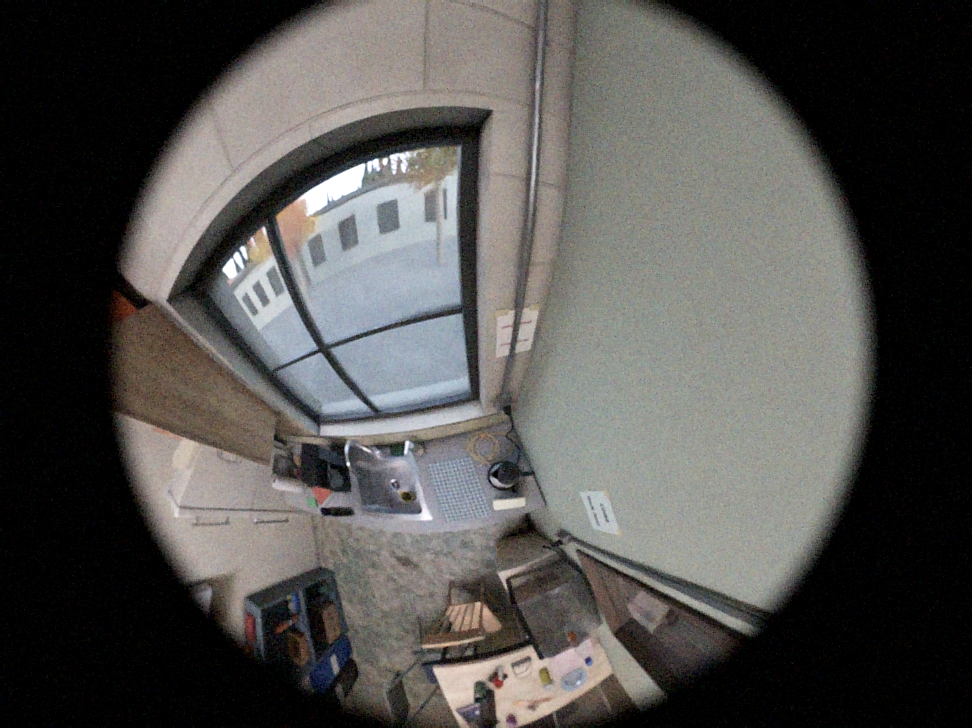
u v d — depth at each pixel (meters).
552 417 0.554
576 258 0.303
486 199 0.244
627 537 0.130
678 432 0.119
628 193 0.112
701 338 0.088
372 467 0.847
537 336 0.560
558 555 0.426
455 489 0.736
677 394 0.132
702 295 0.074
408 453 0.852
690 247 0.067
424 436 0.880
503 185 0.214
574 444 0.434
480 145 0.166
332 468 0.584
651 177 0.059
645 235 0.130
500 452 0.913
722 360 0.055
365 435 0.725
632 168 0.073
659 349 0.168
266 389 0.245
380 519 0.485
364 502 0.547
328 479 0.413
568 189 0.222
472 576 0.558
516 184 0.215
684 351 0.120
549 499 0.641
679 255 0.089
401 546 0.712
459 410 0.890
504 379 0.684
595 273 0.269
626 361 0.243
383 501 0.681
